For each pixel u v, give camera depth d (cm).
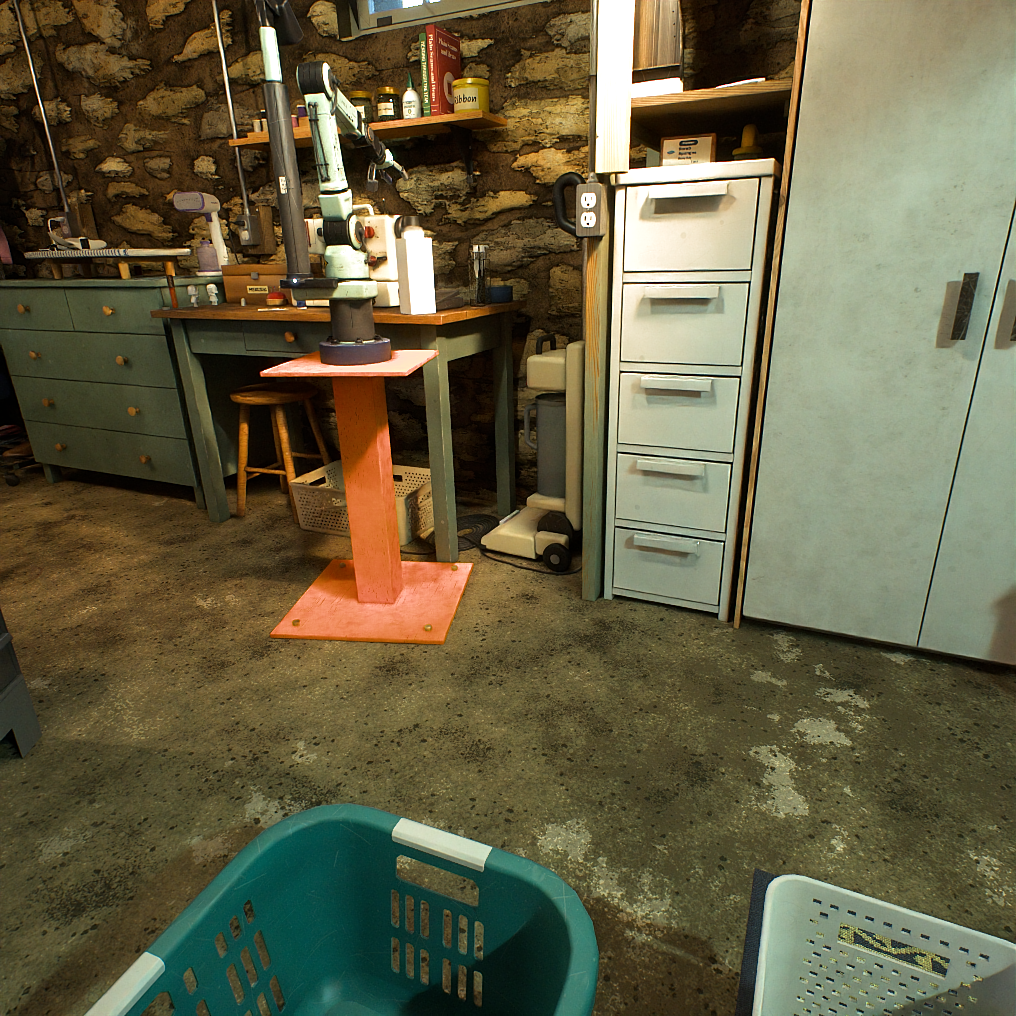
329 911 87.3
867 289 135.2
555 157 211.7
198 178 273.4
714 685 149.7
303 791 123.3
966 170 122.9
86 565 217.7
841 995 68.5
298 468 283.3
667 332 156.4
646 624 174.6
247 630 177.0
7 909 102.8
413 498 224.0
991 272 126.3
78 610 189.7
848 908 65.2
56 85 288.8
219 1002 74.6
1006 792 119.2
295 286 155.0
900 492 145.0
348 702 147.4
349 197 152.9
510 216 226.3
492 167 222.3
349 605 185.4
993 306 127.9
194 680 156.7
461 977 91.1
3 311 269.9
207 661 163.9
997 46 116.0
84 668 162.6
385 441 175.2
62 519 257.3
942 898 100.4
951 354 133.0
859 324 137.8
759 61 183.5
